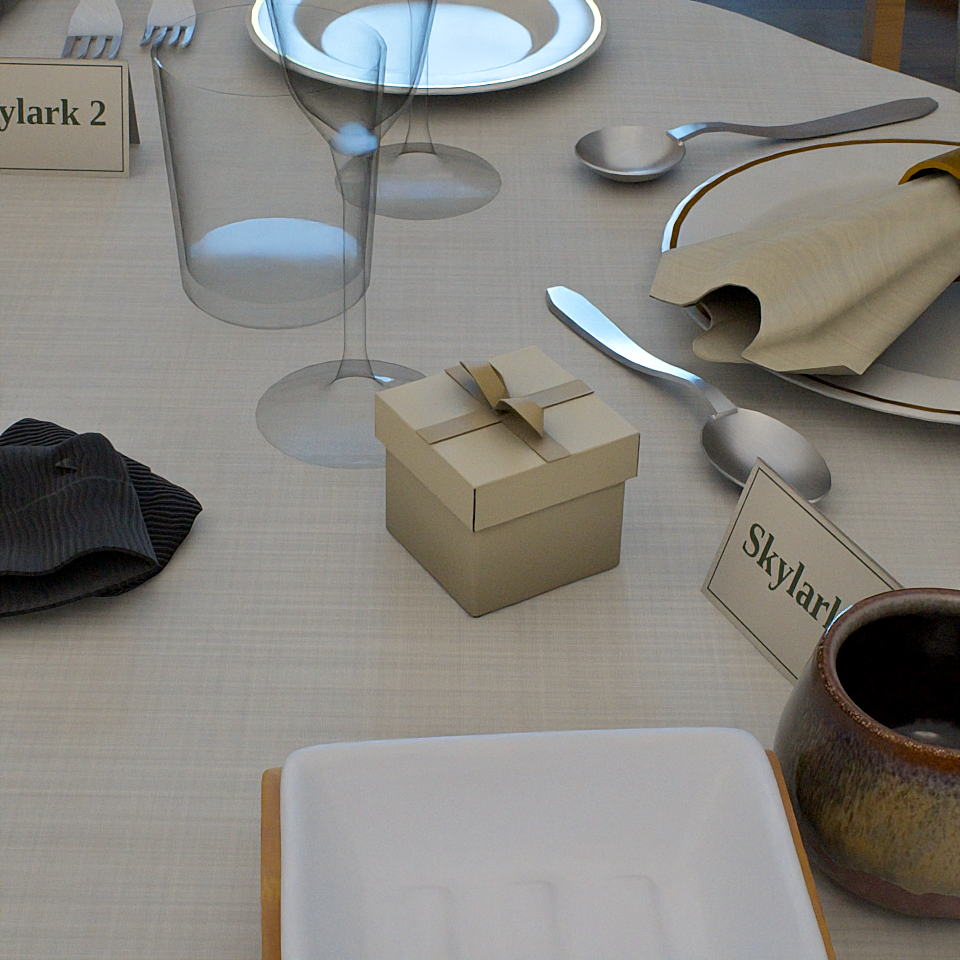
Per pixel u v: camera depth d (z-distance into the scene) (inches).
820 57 37.96
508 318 30.19
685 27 38.93
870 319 27.74
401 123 35.38
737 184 32.38
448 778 19.82
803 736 20.46
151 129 35.00
